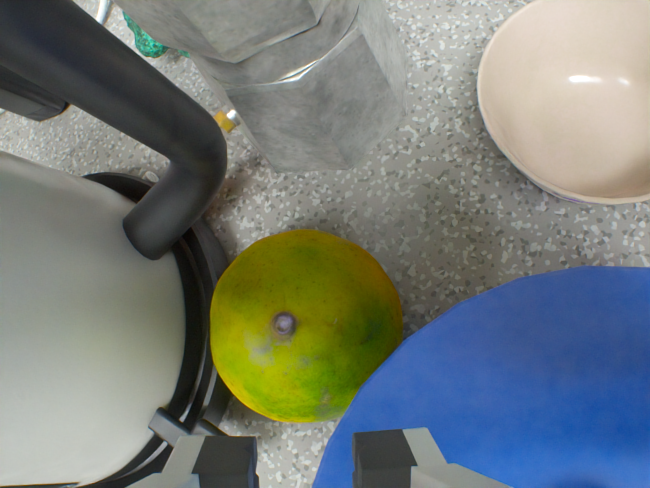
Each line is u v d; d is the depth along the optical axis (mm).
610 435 114
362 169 255
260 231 263
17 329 143
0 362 137
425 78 258
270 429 232
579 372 121
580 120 218
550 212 220
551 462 117
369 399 136
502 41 201
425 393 132
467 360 131
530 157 217
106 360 176
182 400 223
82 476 194
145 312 197
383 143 255
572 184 209
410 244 236
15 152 348
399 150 251
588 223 213
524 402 123
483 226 228
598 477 112
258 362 177
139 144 307
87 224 185
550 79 223
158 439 219
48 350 153
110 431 187
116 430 190
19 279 146
